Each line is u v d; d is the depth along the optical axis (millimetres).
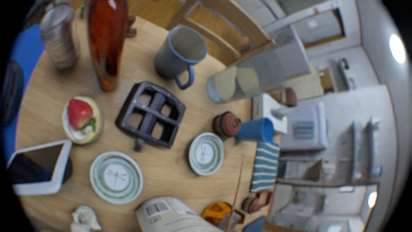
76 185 125
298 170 1459
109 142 185
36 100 81
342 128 1308
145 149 227
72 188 117
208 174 280
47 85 101
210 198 301
